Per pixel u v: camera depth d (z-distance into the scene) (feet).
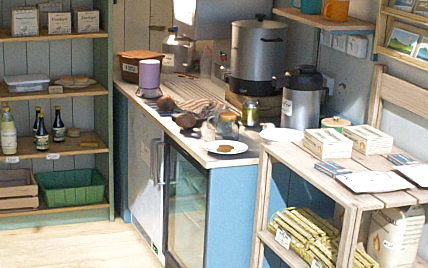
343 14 8.819
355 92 9.541
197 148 9.260
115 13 12.771
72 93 12.084
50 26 11.684
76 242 12.508
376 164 8.184
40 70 12.797
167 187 10.860
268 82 10.460
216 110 9.934
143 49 13.215
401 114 8.655
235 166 8.983
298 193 9.438
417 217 7.908
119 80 12.453
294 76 9.374
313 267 8.120
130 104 12.100
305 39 10.577
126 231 12.977
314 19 8.968
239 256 9.588
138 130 11.843
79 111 13.344
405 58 8.070
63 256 12.007
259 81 10.429
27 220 12.912
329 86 10.005
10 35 11.613
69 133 13.217
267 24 10.223
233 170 8.999
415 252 8.137
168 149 10.600
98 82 12.771
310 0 9.258
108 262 11.864
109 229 13.034
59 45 12.706
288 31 11.024
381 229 8.185
